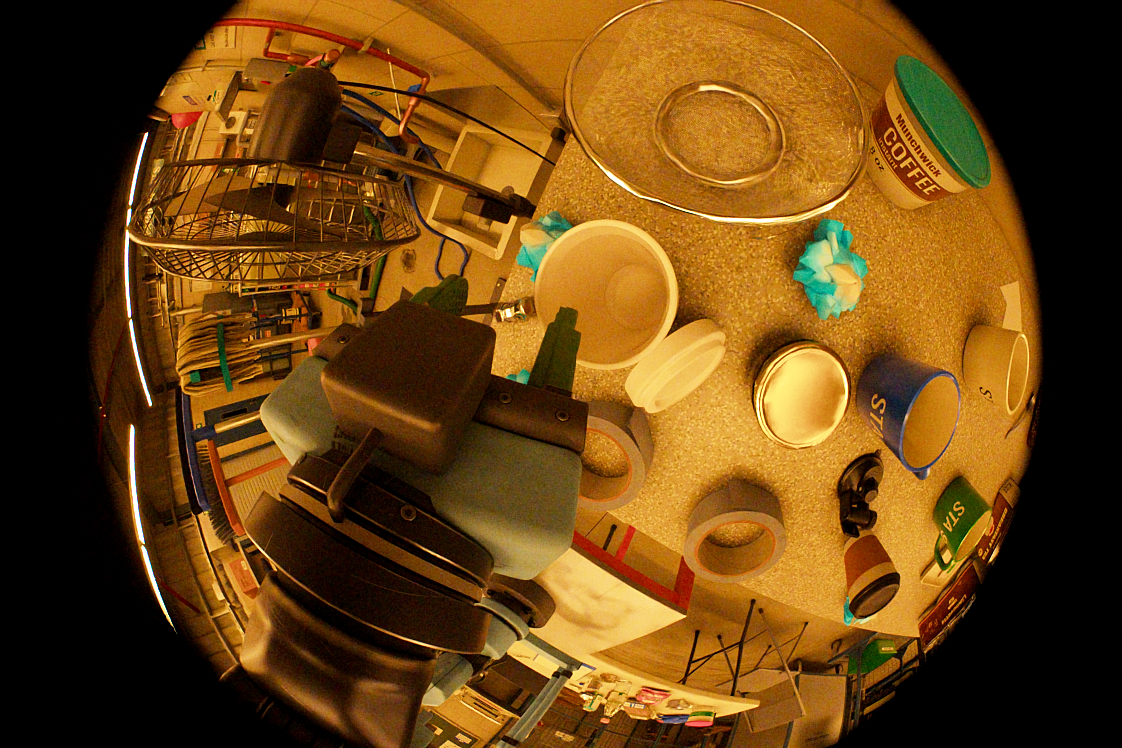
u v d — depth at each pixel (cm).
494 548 5.9
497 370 36.6
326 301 261.0
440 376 5.7
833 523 20.0
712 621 117.9
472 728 102.3
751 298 22.8
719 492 25.8
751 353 23.5
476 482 6.2
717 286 24.0
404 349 6.0
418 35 34.4
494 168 131.7
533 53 40.4
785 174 18.9
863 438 18.3
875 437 17.6
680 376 21.1
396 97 52.8
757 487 24.2
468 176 131.0
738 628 109.7
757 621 103.6
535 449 7.4
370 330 6.1
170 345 166.2
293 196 24.8
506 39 36.0
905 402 10.6
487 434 7.4
